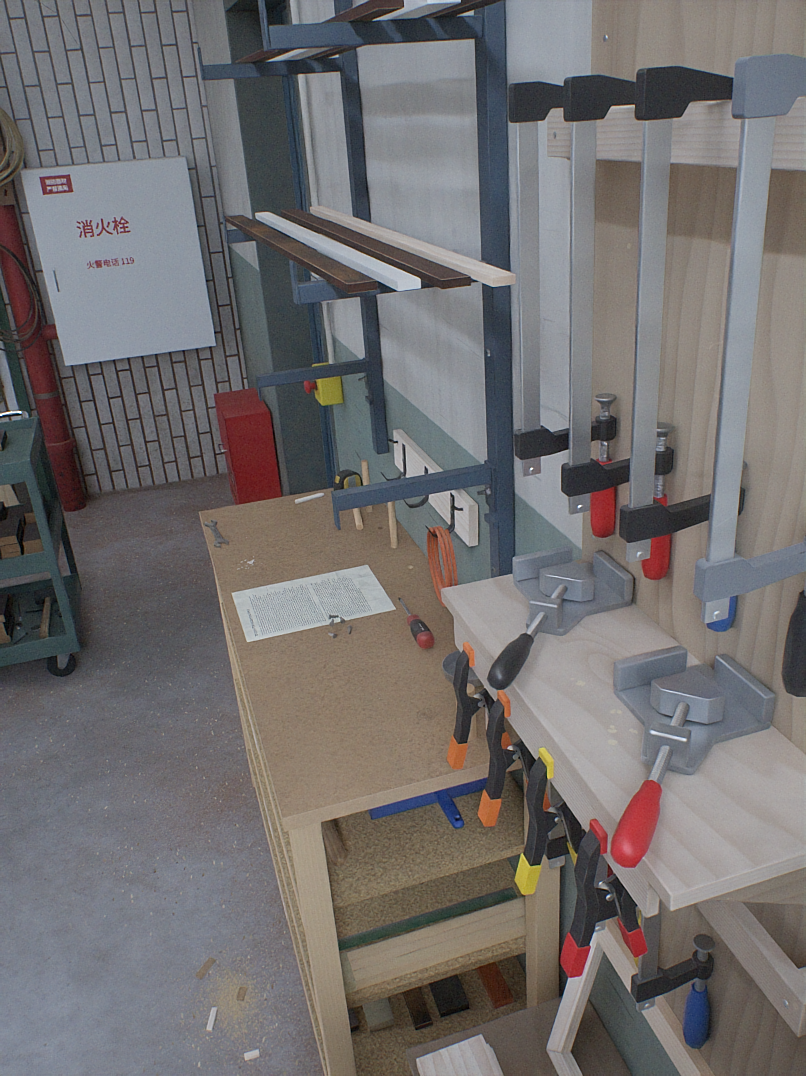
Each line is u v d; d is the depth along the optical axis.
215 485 4.822
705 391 0.847
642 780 0.788
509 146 1.194
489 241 1.242
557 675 0.940
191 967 2.078
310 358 3.768
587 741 0.841
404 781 1.325
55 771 2.751
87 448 4.677
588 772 0.802
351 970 1.570
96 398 4.591
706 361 0.837
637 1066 1.372
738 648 0.875
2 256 4.086
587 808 0.808
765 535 0.802
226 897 2.258
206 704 3.013
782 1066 0.941
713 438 0.849
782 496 0.769
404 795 1.323
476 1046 1.397
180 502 4.639
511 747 0.999
